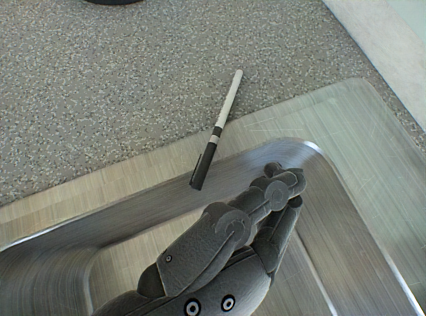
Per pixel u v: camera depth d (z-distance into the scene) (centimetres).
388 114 26.1
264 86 27.4
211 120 25.7
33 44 28.9
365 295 26.2
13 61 27.9
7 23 30.0
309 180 29.2
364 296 26.4
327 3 32.2
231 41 29.6
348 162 24.2
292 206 15.7
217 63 28.4
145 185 22.9
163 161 23.8
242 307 12.0
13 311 23.3
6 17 30.3
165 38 29.6
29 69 27.6
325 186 26.5
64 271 31.1
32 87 26.7
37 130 24.9
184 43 29.4
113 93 26.7
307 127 25.5
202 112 26.1
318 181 27.5
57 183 23.0
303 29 30.6
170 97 26.6
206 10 31.4
